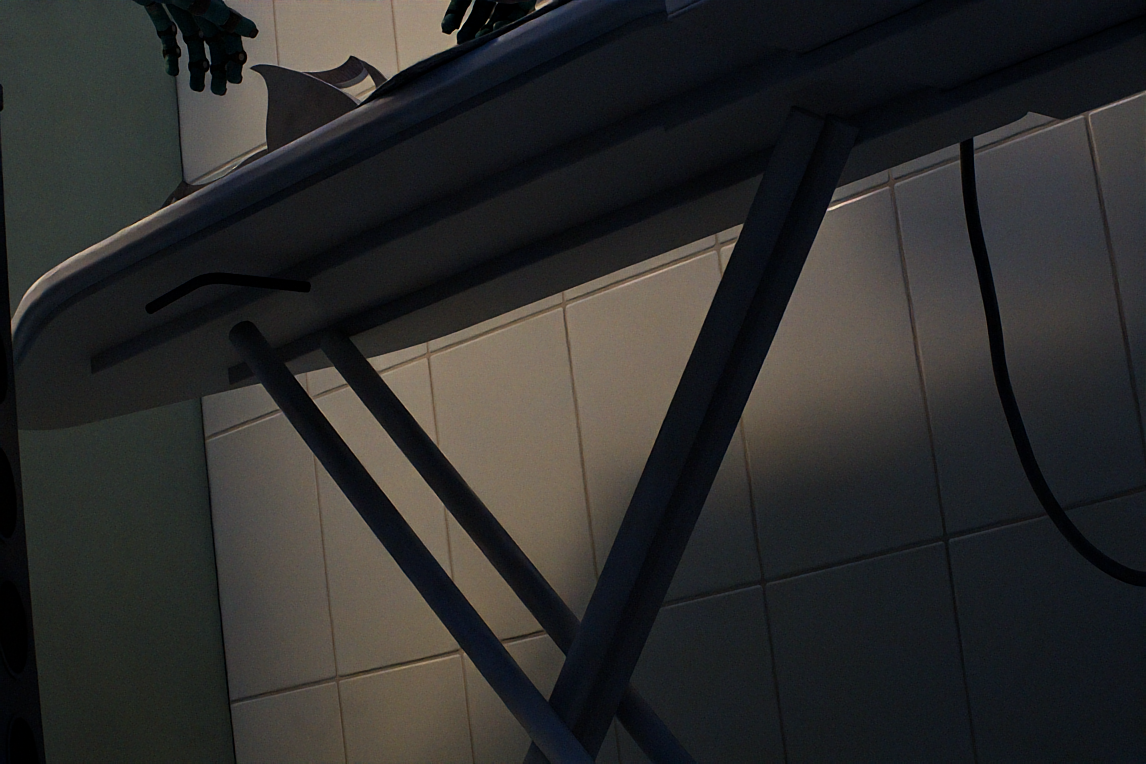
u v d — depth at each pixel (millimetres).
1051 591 1789
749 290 1565
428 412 2339
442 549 2311
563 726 1631
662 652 2087
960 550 1856
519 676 1660
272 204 1664
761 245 1554
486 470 2271
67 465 2480
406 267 1872
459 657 2284
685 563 2073
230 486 2577
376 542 2386
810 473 1975
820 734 1949
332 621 2432
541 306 2228
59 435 2482
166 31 2035
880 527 1917
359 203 1686
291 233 1739
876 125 1603
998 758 1815
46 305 1883
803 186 1569
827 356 1969
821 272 1979
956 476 1863
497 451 2261
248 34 2002
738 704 2017
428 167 1622
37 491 2446
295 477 2492
